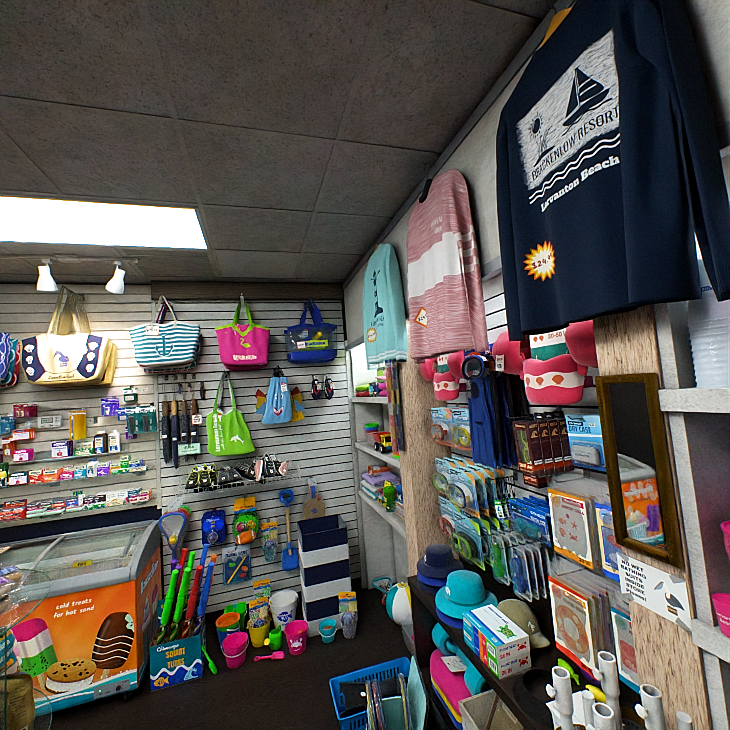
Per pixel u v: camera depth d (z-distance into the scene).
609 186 0.813
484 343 1.306
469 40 1.120
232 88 1.221
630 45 0.737
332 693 1.979
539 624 1.592
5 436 2.685
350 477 3.393
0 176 1.582
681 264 0.688
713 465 0.794
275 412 2.972
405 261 2.060
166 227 2.125
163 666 2.337
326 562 2.792
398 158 1.662
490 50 1.159
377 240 2.465
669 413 0.809
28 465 2.708
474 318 1.383
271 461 2.987
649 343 0.832
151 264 2.683
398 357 1.961
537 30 1.062
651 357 0.830
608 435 0.921
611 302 0.807
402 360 2.035
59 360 2.560
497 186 1.131
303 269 3.044
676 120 0.685
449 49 1.145
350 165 1.687
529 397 1.345
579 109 0.859
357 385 3.453
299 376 3.349
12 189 1.679
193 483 2.700
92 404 2.862
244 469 2.995
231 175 1.695
